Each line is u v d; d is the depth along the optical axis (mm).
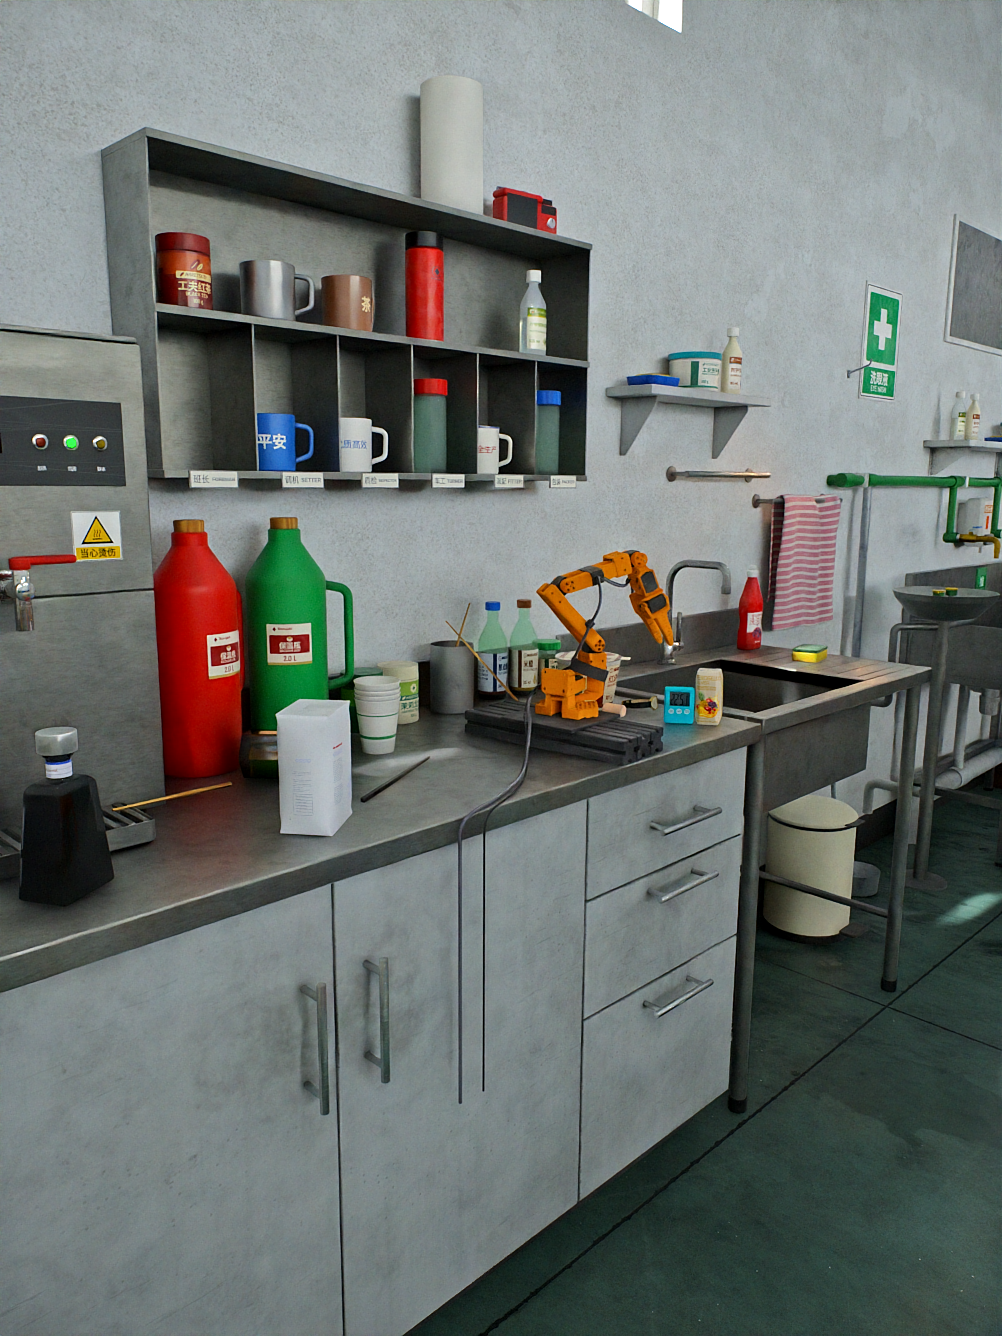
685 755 1694
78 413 1184
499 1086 1498
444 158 1734
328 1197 1286
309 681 1611
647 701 1946
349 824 1299
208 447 1602
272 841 1236
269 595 1569
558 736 1643
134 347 1222
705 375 2335
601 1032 1666
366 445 1695
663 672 2386
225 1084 1151
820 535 2934
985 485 3800
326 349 1613
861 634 3223
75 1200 1038
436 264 1744
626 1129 1761
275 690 1597
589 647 1720
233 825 1292
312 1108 1247
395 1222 1380
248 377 1506
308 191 1585
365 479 1659
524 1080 1539
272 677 1594
